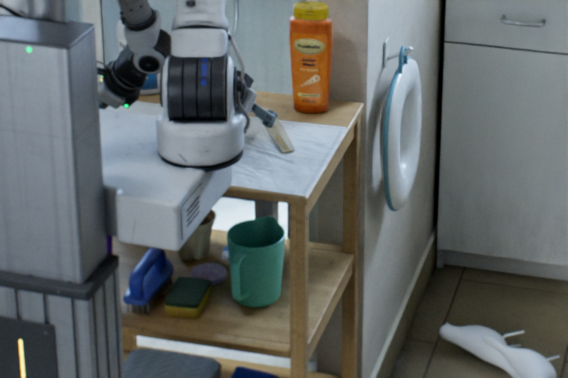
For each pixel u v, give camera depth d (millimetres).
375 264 3385
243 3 4226
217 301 3022
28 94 2159
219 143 2349
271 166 2838
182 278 3035
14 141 2194
